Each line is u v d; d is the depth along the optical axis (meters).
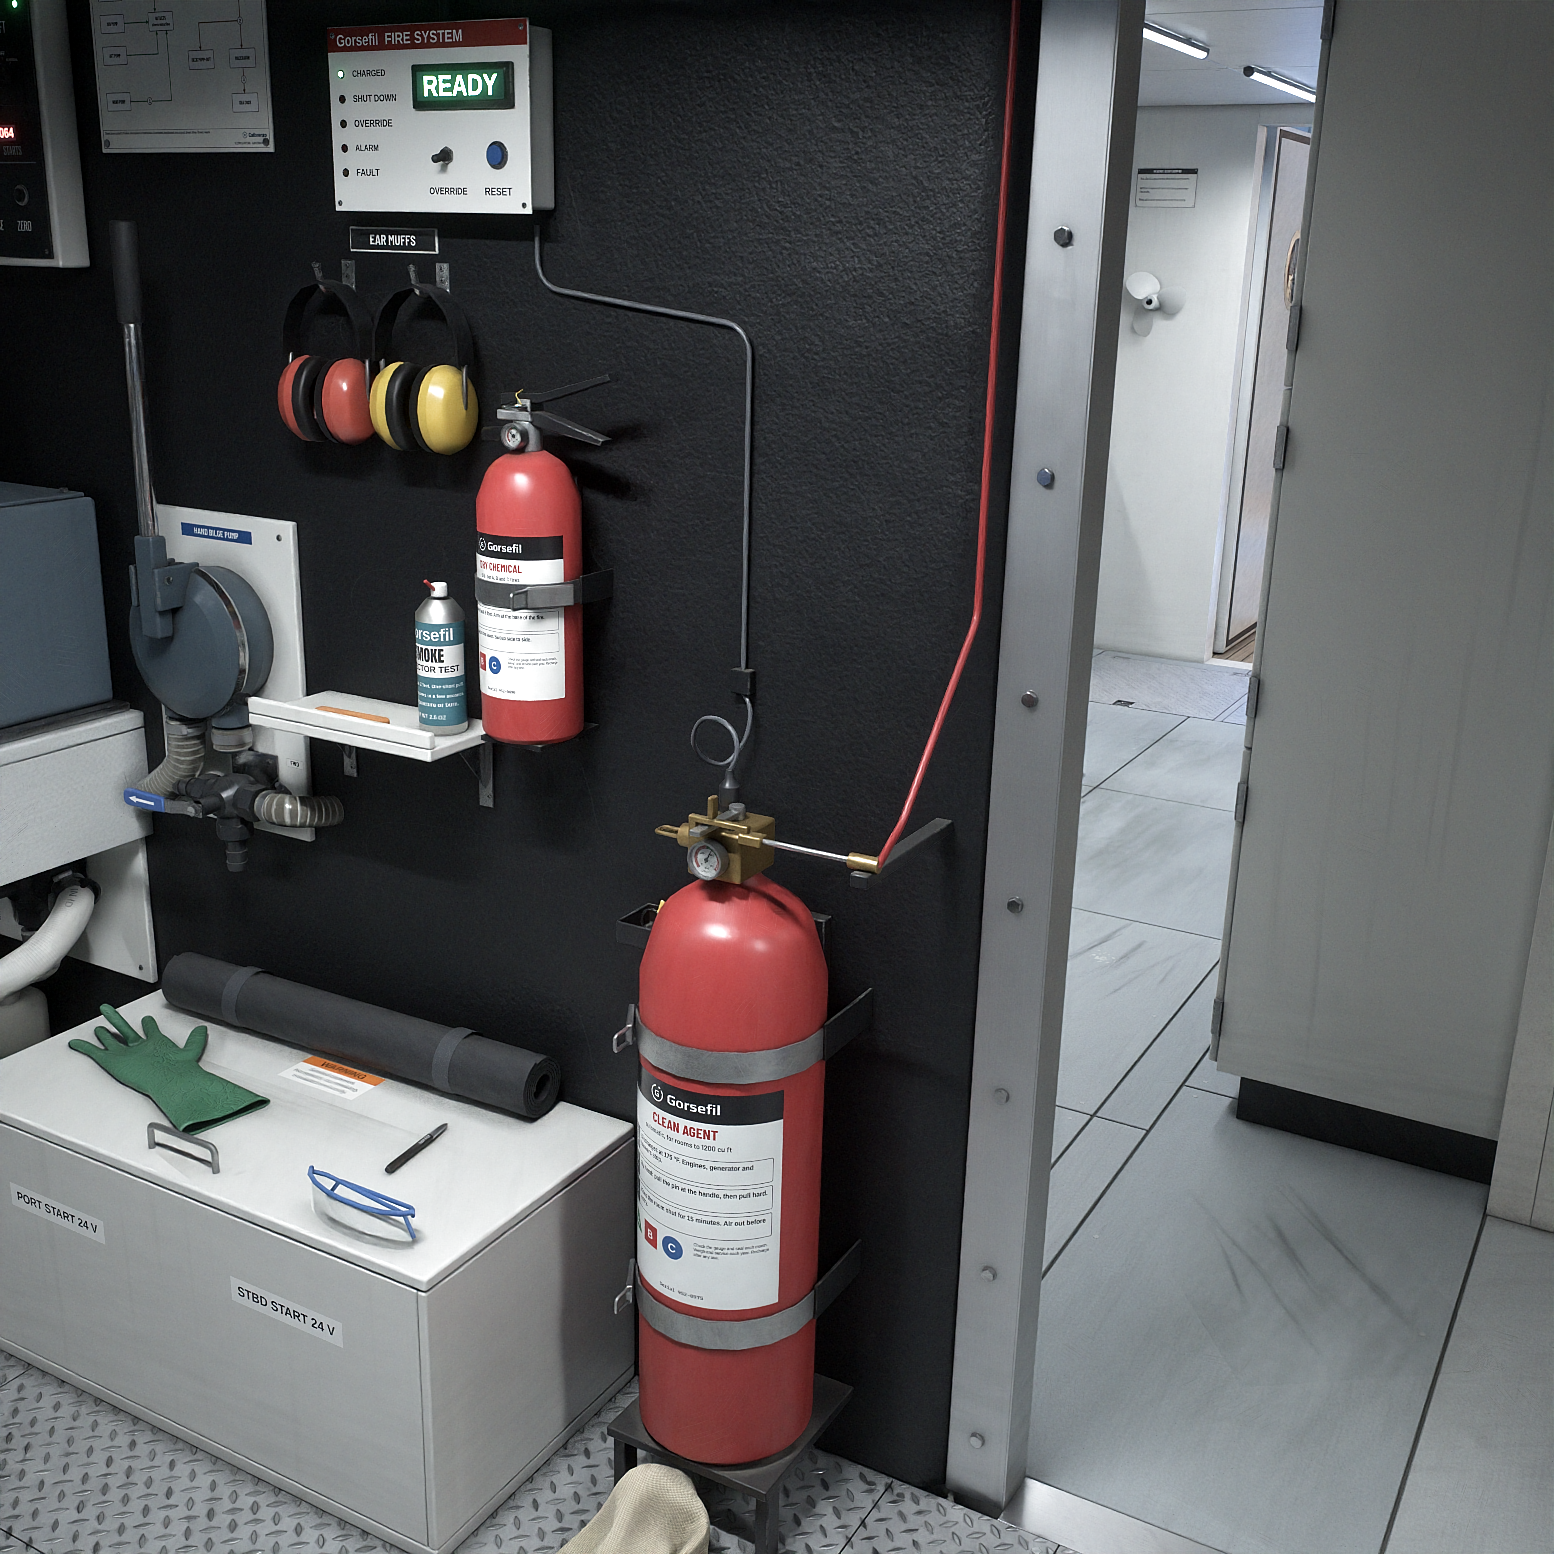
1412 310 2.297
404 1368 1.701
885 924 1.724
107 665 2.185
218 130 1.903
